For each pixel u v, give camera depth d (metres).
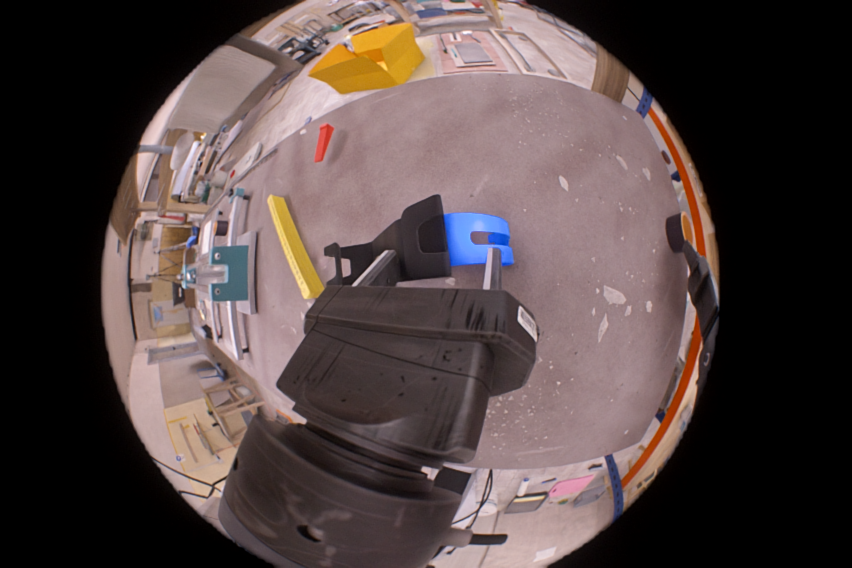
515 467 0.219
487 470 1.000
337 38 1.398
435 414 0.055
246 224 0.436
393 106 0.262
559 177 0.188
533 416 0.214
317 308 0.103
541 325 0.213
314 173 0.327
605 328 0.176
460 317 0.077
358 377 0.071
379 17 0.898
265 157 0.408
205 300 0.674
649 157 0.097
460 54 0.795
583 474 0.676
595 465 0.632
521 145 0.202
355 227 0.295
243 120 2.462
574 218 0.188
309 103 1.458
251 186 0.434
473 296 0.084
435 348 0.073
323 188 0.318
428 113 0.243
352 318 0.091
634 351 0.152
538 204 0.205
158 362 1.842
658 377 0.117
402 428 0.053
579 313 0.193
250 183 0.438
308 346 0.087
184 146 0.138
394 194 0.271
